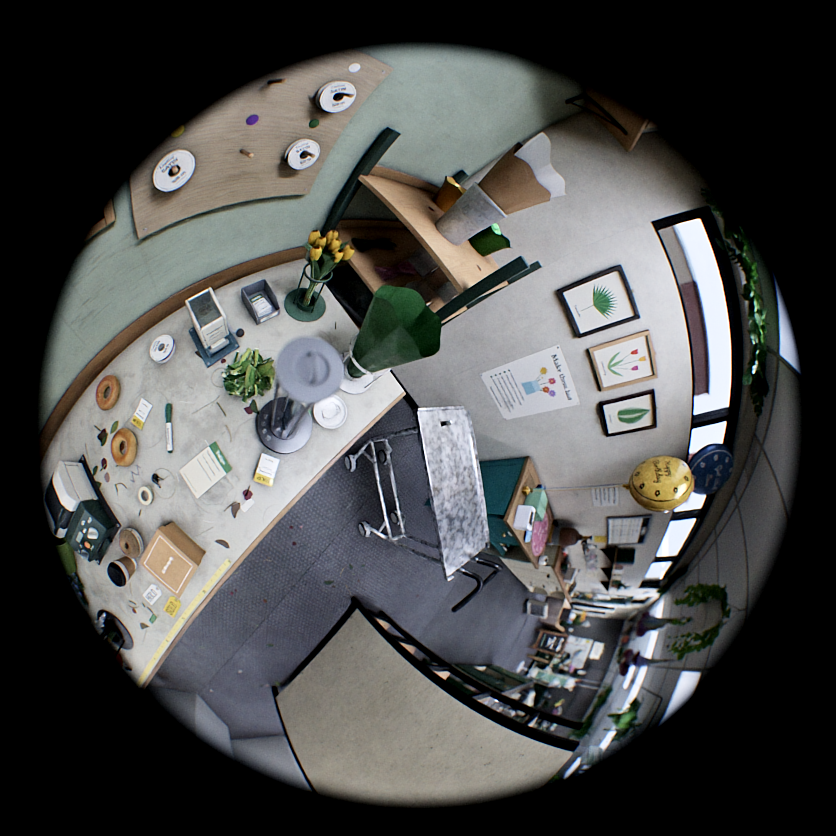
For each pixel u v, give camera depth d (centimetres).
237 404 45.9
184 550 24.0
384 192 38.3
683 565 90.3
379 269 64.7
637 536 124.6
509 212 39.0
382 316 38.1
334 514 139.0
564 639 265.8
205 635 48.7
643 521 112.9
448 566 81.6
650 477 68.5
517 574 252.4
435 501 83.6
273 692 51.5
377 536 156.0
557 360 100.1
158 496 26.1
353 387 69.9
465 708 34.9
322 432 61.3
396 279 70.7
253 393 45.9
